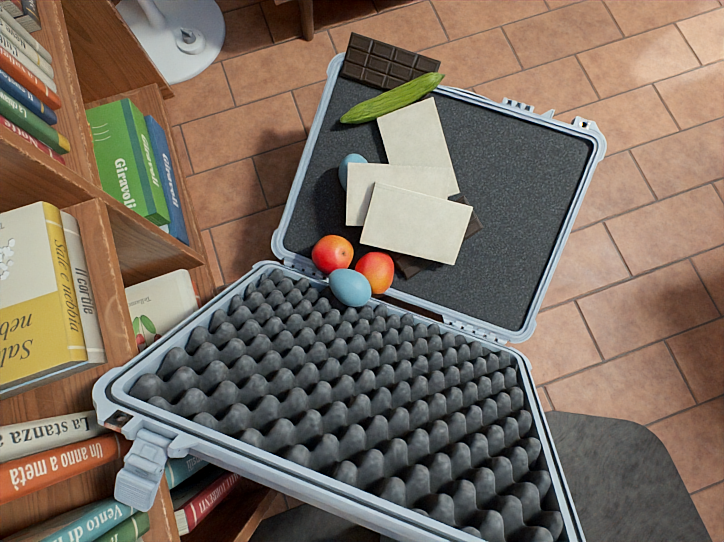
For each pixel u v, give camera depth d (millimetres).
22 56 463
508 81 974
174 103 964
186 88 974
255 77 980
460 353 623
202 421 366
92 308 437
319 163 712
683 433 789
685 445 784
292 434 393
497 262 688
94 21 735
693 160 923
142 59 841
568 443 782
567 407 802
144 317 723
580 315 846
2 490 265
